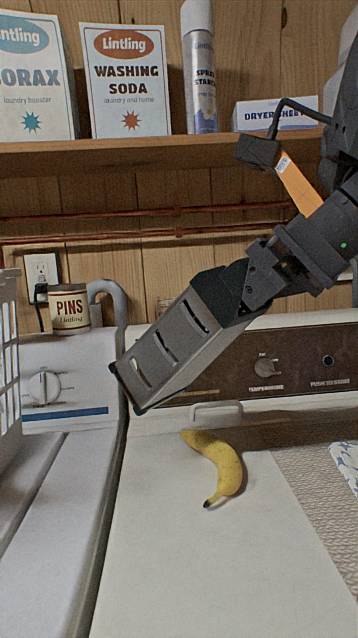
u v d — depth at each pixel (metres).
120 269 0.924
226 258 0.939
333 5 0.879
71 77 0.775
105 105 0.770
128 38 0.759
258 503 0.449
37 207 0.890
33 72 0.745
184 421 0.666
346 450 0.520
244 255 0.941
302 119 0.753
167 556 0.381
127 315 0.880
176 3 0.854
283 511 0.433
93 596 0.419
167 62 0.867
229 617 0.321
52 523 0.441
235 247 0.937
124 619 0.327
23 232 0.895
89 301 0.865
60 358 0.713
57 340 0.719
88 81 0.761
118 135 0.781
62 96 0.751
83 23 0.748
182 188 0.908
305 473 0.498
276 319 0.754
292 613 0.323
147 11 0.851
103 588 0.354
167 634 0.314
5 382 0.547
